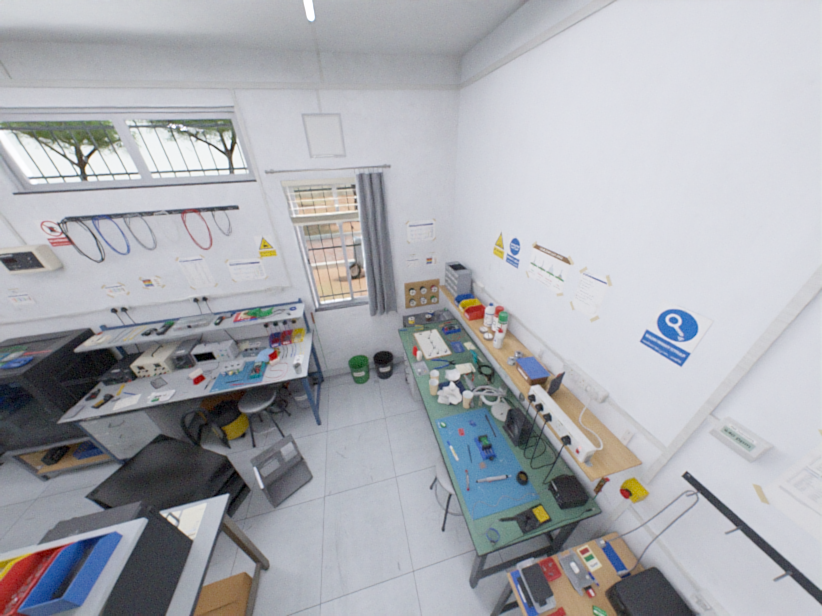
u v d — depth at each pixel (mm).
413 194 2418
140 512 958
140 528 872
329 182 2210
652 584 1013
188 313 2470
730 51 684
